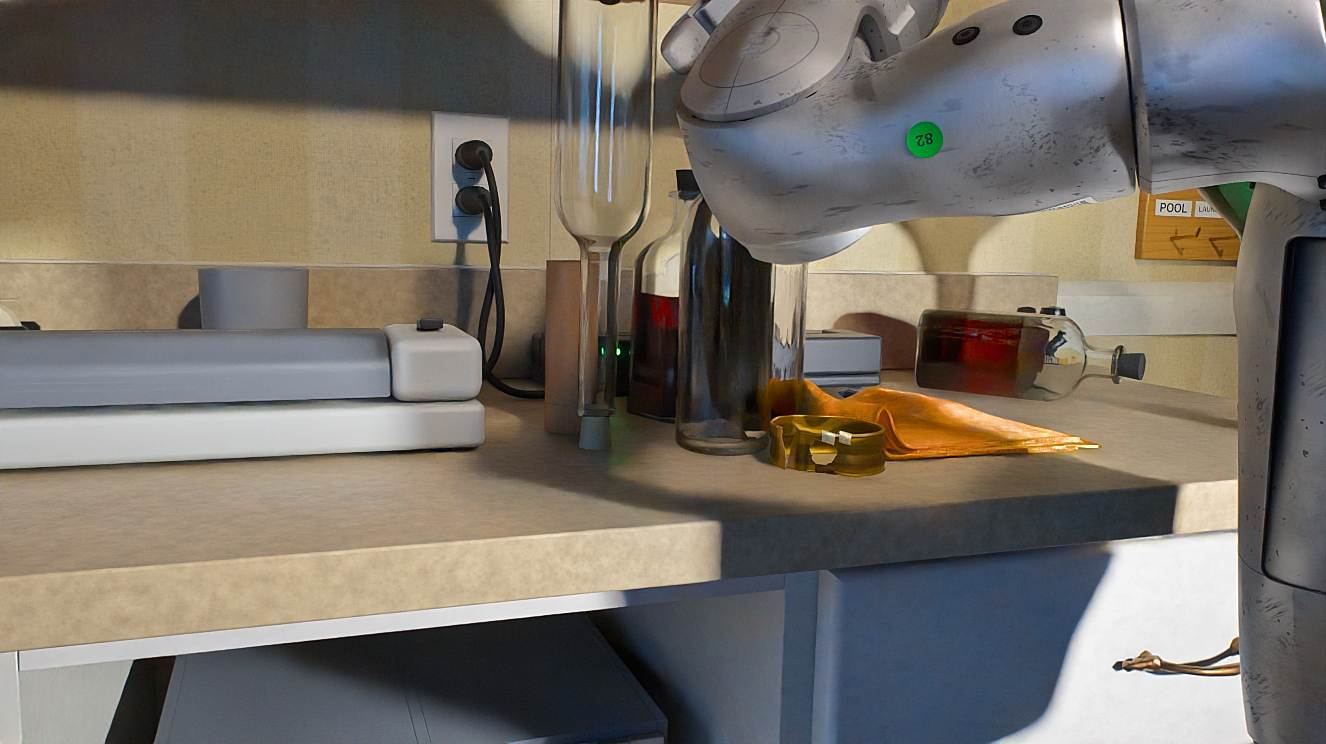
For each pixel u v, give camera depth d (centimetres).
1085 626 61.0
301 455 59.9
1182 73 27.4
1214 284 122.8
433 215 90.4
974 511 53.4
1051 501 55.1
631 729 63.7
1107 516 56.6
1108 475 60.0
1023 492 55.4
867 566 56.3
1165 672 63.8
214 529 44.9
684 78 97.2
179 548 42.2
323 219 87.6
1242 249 38.0
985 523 53.8
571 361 67.6
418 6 88.1
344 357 59.8
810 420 63.7
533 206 93.7
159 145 82.6
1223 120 27.5
